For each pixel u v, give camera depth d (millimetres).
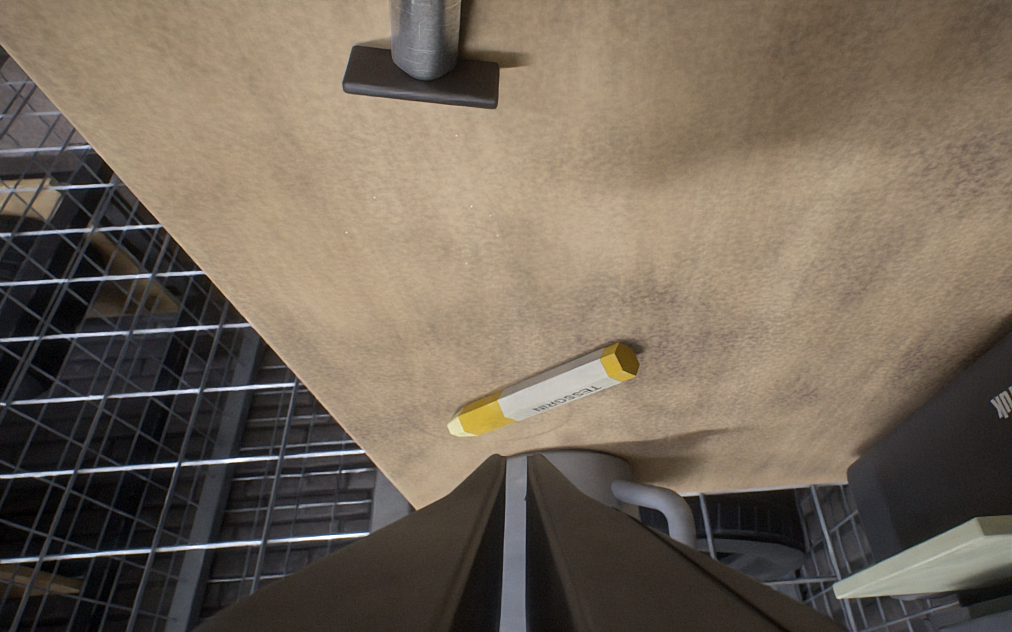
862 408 302
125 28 118
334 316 204
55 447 1618
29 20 115
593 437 308
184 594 1359
